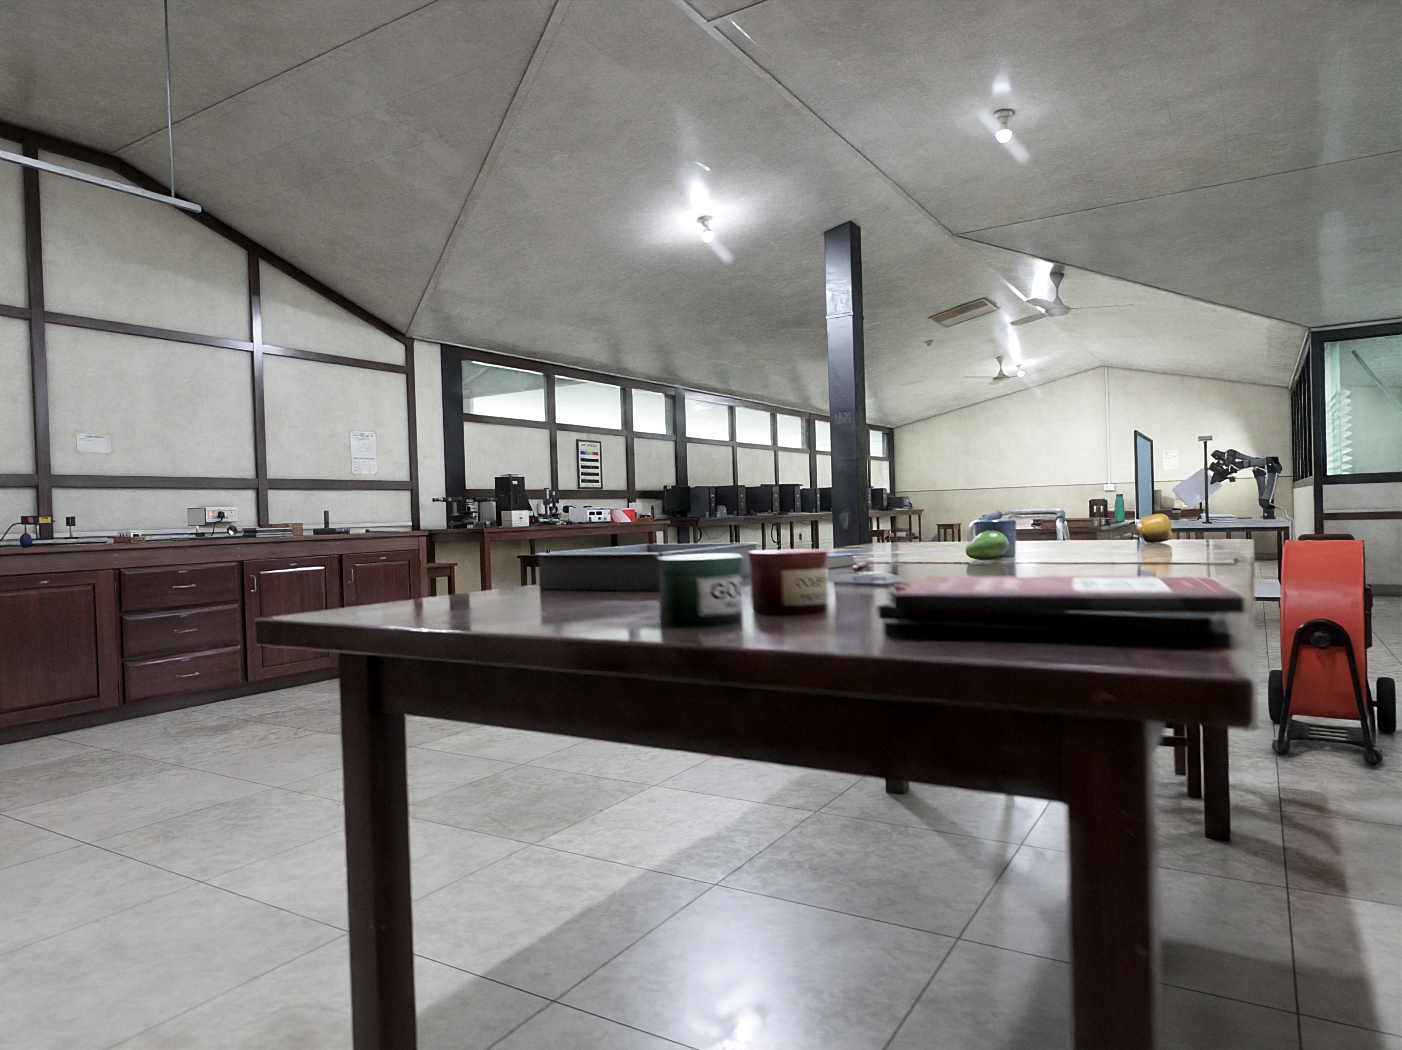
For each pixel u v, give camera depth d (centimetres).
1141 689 61.6
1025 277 805.6
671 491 932.7
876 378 1140.2
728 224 587.7
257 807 293.9
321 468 605.0
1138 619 71.8
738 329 816.7
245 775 332.3
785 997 169.3
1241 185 598.1
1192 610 71.8
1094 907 70.1
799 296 760.8
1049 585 85.4
